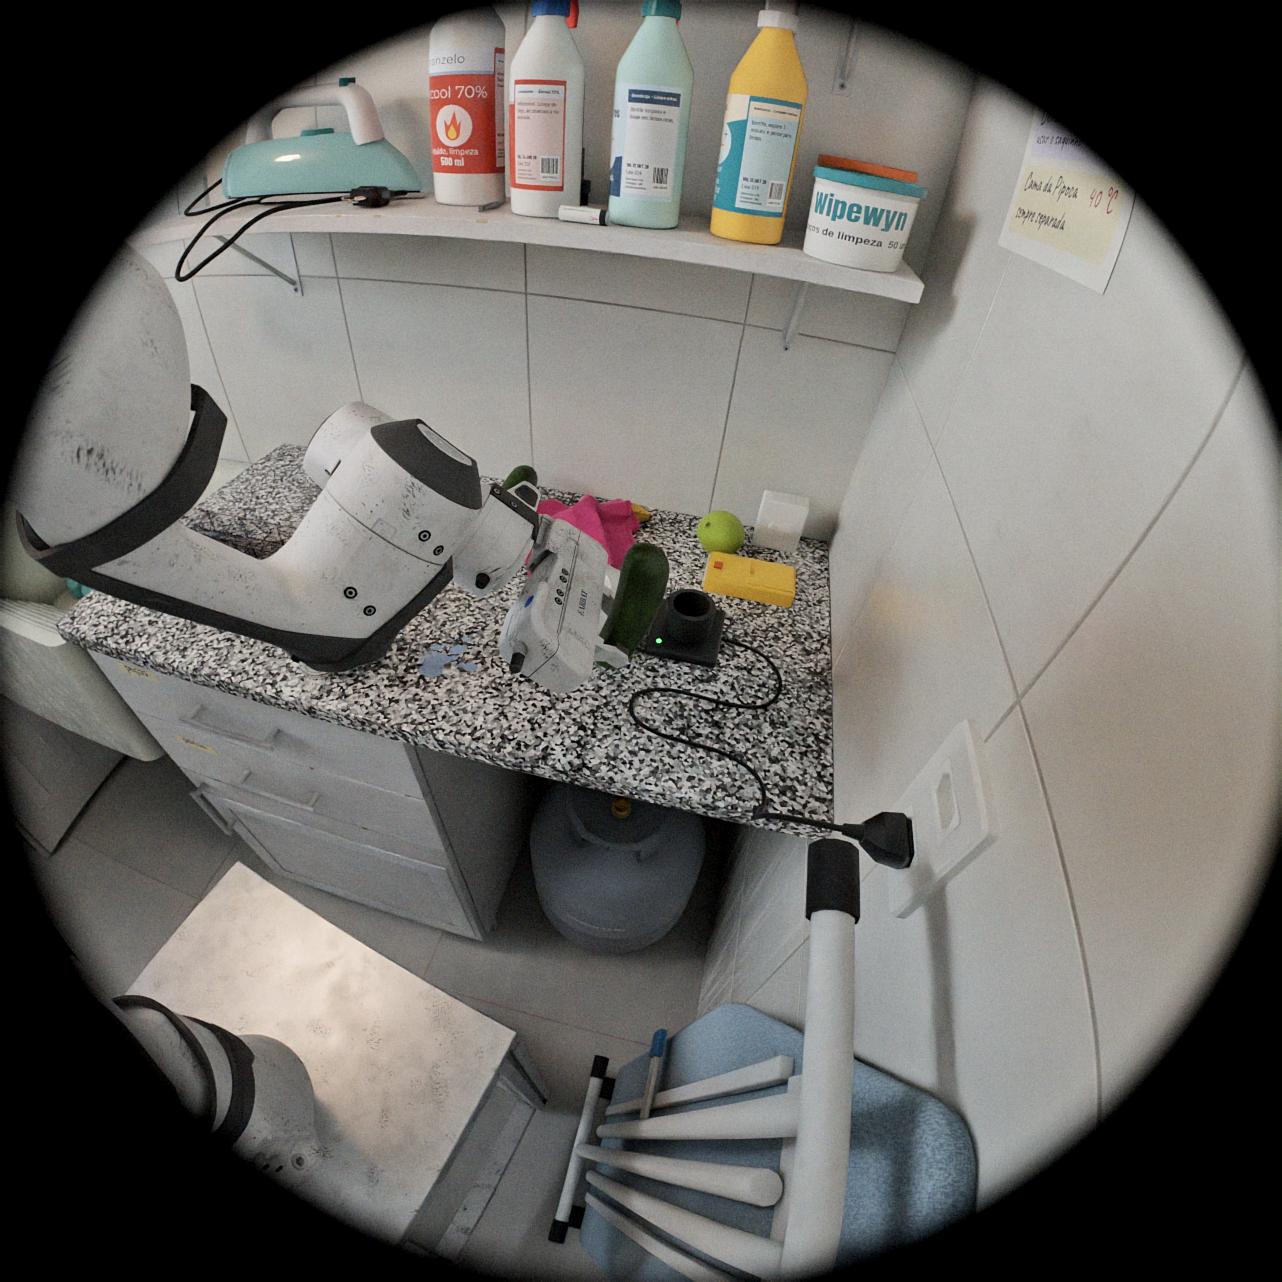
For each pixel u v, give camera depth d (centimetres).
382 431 35.7
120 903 118.7
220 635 66.0
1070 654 25.0
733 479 88.1
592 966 124.6
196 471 22.6
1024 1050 20.8
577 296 74.2
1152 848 17.5
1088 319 27.1
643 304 73.3
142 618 66.6
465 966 121.8
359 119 55.3
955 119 51.7
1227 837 14.3
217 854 131.9
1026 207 35.6
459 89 49.5
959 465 43.0
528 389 84.9
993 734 30.4
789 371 75.4
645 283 71.4
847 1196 24.7
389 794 76.3
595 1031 115.2
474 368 84.1
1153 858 17.3
